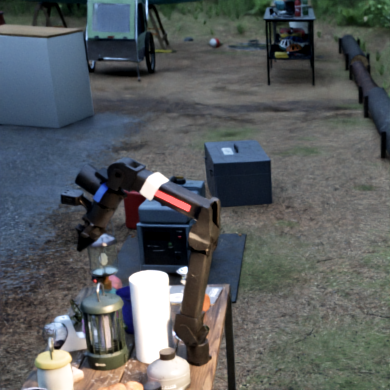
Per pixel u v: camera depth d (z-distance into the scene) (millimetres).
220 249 5035
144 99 9428
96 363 2325
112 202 2237
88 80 8443
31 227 5408
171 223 4524
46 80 7867
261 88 10192
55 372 2093
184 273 2459
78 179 2221
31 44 7774
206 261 2250
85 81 8394
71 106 8185
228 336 2951
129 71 11187
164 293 2325
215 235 2242
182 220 4509
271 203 5928
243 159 5819
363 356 3802
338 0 16712
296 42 11246
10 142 7475
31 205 5824
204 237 2204
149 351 2358
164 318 2344
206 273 2280
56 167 6743
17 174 6537
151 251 4574
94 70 11196
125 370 2337
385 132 7060
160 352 2222
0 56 7876
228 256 4928
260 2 16104
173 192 2193
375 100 8364
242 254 4961
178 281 4572
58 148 7311
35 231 5338
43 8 12780
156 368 2211
